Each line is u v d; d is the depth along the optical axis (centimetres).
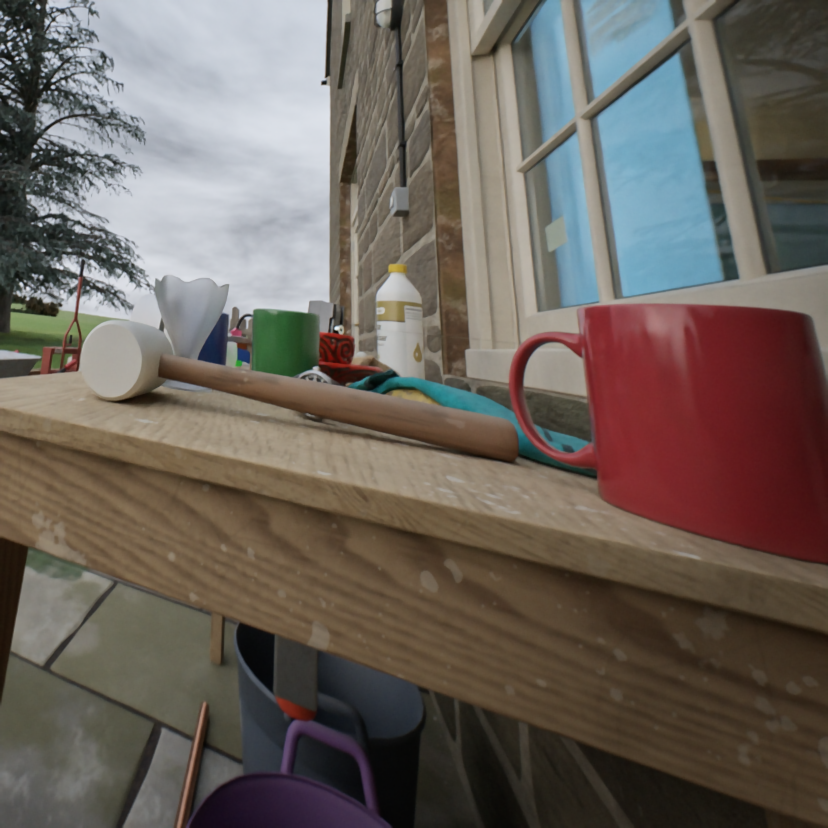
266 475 22.9
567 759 56.2
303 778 59.6
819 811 15.3
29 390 37.2
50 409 30.3
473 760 86.2
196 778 87.5
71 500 27.2
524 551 18.8
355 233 453.5
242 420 35.1
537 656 18.6
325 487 21.9
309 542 22.4
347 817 56.9
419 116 137.4
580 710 17.8
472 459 30.7
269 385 36.2
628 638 17.8
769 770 15.9
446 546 20.5
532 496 23.0
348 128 384.0
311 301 68.8
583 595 18.5
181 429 29.0
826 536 18.1
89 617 132.7
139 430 27.2
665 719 17.0
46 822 76.7
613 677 17.7
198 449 24.5
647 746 17.0
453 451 32.8
